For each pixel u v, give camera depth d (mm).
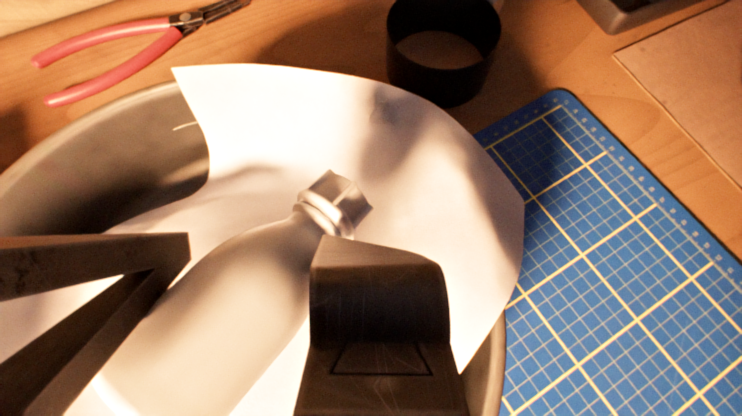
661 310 254
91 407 173
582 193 286
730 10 356
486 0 302
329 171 146
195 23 340
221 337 106
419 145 199
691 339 248
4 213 196
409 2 315
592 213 280
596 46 343
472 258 177
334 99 215
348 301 54
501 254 178
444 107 316
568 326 250
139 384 97
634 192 286
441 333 54
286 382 158
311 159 233
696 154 302
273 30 349
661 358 243
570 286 260
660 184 289
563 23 354
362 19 355
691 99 317
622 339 247
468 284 173
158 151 248
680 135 309
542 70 333
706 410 232
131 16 355
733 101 317
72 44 331
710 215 283
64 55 333
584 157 297
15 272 73
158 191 274
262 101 227
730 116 311
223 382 106
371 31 349
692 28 347
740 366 242
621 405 233
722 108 314
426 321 54
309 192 138
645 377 239
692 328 250
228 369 107
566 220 278
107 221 255
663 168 297
